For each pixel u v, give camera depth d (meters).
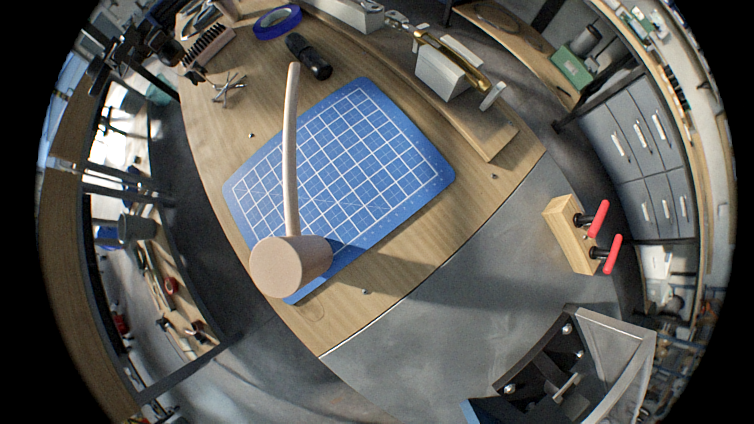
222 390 0.825
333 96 0.276
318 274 0.199
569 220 0.212
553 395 0.164
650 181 0.519
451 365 0.230
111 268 0.897
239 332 0.899
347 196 0.257
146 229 0.696
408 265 0.250
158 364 0.786
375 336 0.238
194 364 0.471
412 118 0.275
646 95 0.327
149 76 0.338
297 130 0.269
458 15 1.221
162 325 0.641
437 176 0.261
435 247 0.253
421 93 0.274
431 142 0.270
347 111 0.273
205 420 0.718
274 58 0.294
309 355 0.908
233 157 0.268
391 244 0.253
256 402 0.830
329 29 0.302
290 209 0.196
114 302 0.764
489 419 0.185
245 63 0.295
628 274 0.937
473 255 0.251
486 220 0.258
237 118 0.277
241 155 0.268
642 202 0.629
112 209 0.998
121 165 1.070
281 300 0.243
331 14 0.294
